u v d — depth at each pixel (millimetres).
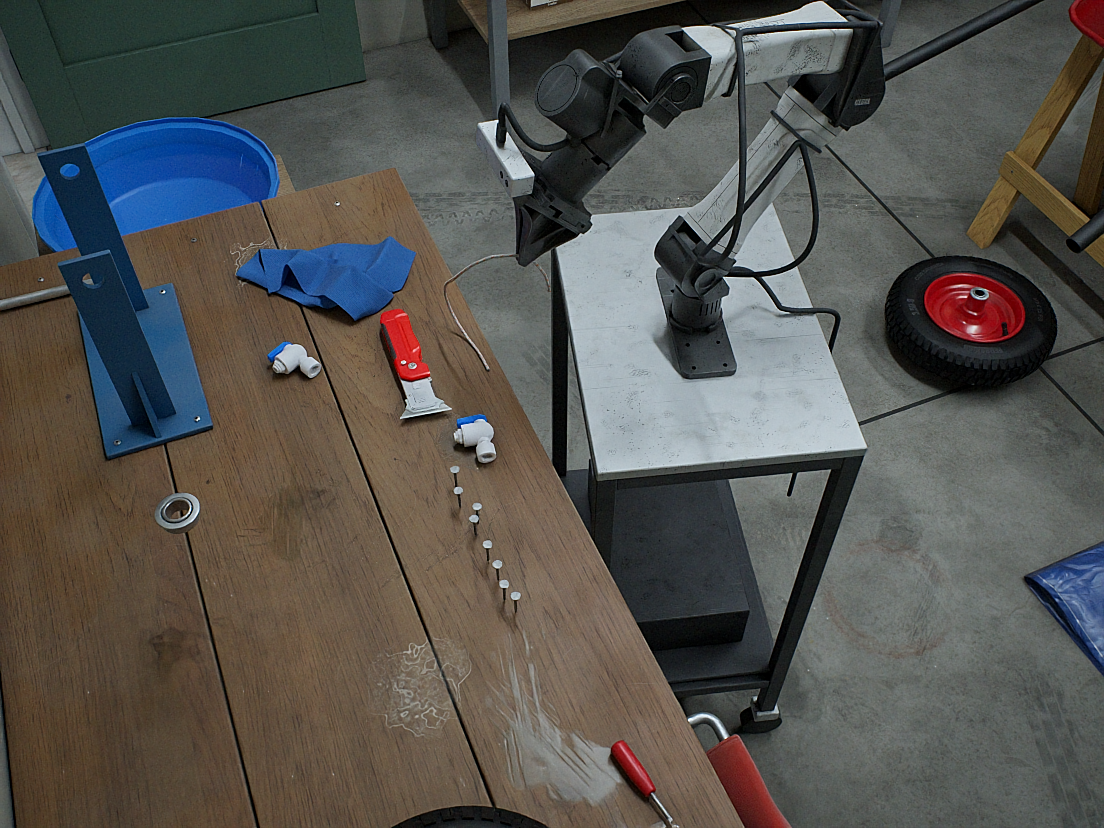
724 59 1080
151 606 1098
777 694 1784
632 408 1324
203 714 1023
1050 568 2091
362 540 1149
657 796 972
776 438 1293
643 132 1103
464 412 1262
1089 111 3097
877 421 2359
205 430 1244
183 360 1306
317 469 1209
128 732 1012
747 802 1016
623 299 1447
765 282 1411
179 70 2951
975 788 1838
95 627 1083
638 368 1367
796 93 1225
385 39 3308
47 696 1035
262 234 1466
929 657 1996
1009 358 2316
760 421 1310
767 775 1854
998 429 2343
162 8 2827
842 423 1308
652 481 1287
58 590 1110
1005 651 2003
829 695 1948
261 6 2927
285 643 1071
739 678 1750
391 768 989
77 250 1447
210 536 1152
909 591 2085
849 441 1290
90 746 1003
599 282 1468
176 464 1215
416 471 1207
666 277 1460
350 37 3078
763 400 1332
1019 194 2614
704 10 3455
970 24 2085
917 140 3010
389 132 3041
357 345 1332
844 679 1968
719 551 1765
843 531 2175
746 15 3435
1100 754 1876
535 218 1141
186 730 1013
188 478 1202
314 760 994
